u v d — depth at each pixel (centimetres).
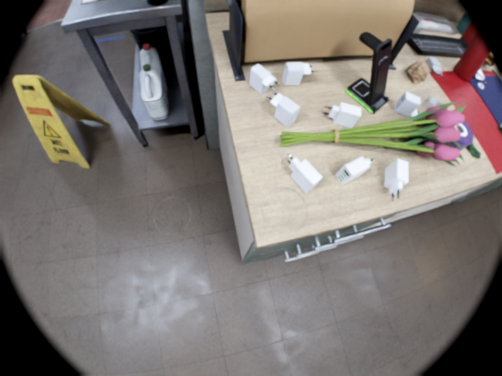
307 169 43.9
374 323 116.2
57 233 122.2
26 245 116.6
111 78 99.9
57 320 102.3
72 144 125.5
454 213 149.3
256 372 102.9
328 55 62.1
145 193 138.0
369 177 49.9
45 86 104.6
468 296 123.9
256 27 50.6
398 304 121.2
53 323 101.1
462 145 51.6
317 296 121.0
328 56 62.5
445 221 146.1
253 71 53.9
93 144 149.3
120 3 75.5
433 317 118.3
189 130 160.3
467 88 68.8
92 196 134.0
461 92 67.2
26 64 179.2
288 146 51.6
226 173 126.1
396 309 120.0
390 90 63.1
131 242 124.9
